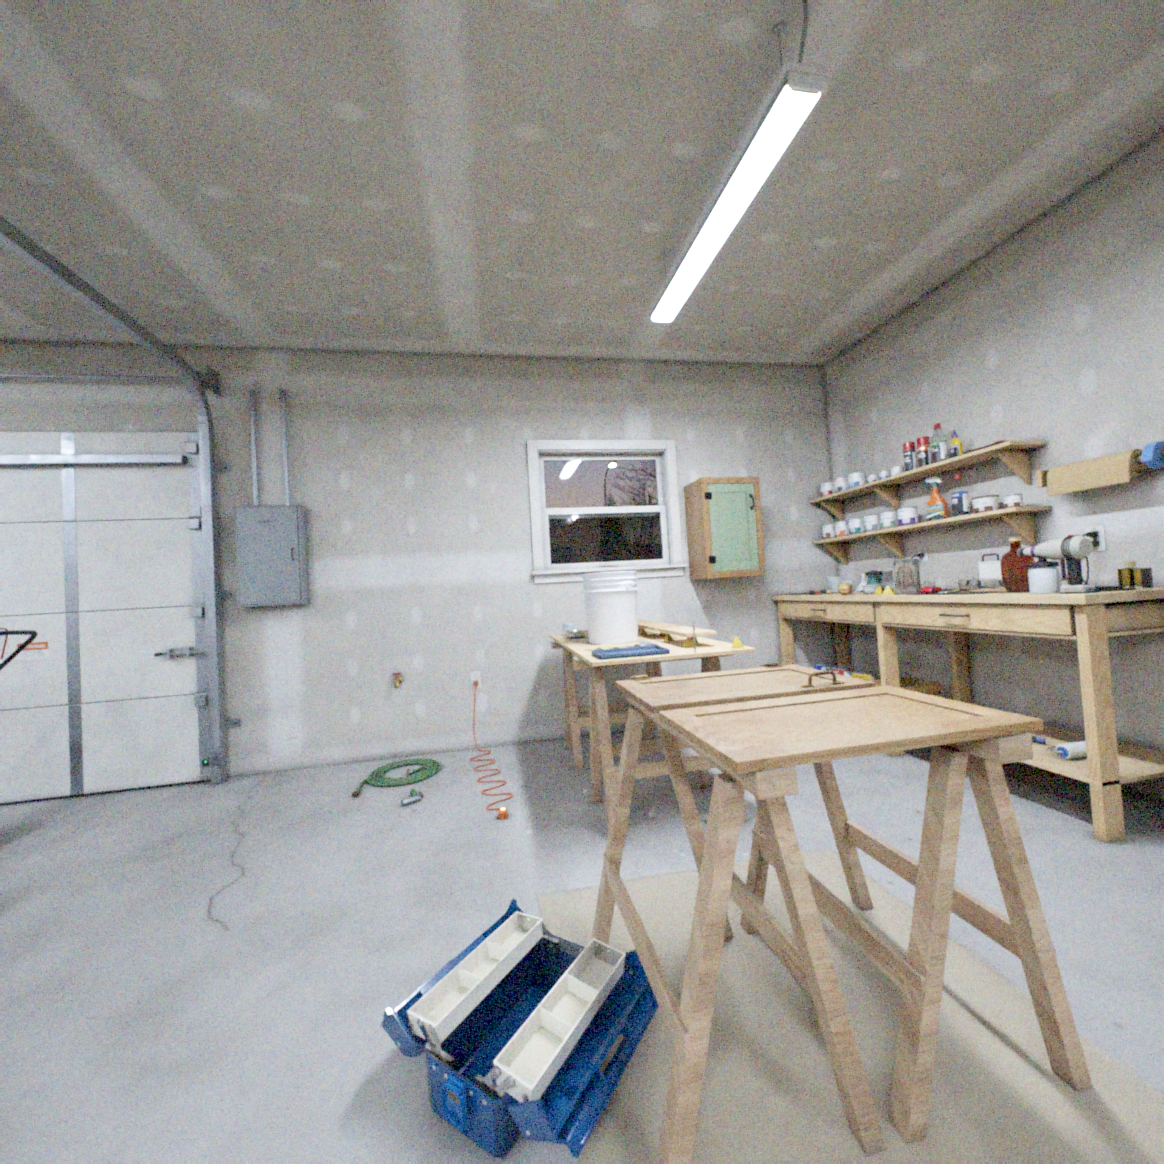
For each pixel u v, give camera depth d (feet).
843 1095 2.888
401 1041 3.317
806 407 12.664
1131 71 5.546
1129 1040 3.400
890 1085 3.190
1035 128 6.199
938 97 5.719
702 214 6.261
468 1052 3.523
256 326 9.540
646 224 7.454
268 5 4.480
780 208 7.288
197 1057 3.684
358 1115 3.199
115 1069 3.625
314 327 9.689
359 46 4.852
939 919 2.950
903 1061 2.963
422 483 10.834
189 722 9.638
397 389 10.815
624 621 8.211
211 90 5.181
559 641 9.205
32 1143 3.143
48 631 9.268
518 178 6.497
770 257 8.382
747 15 4.779
